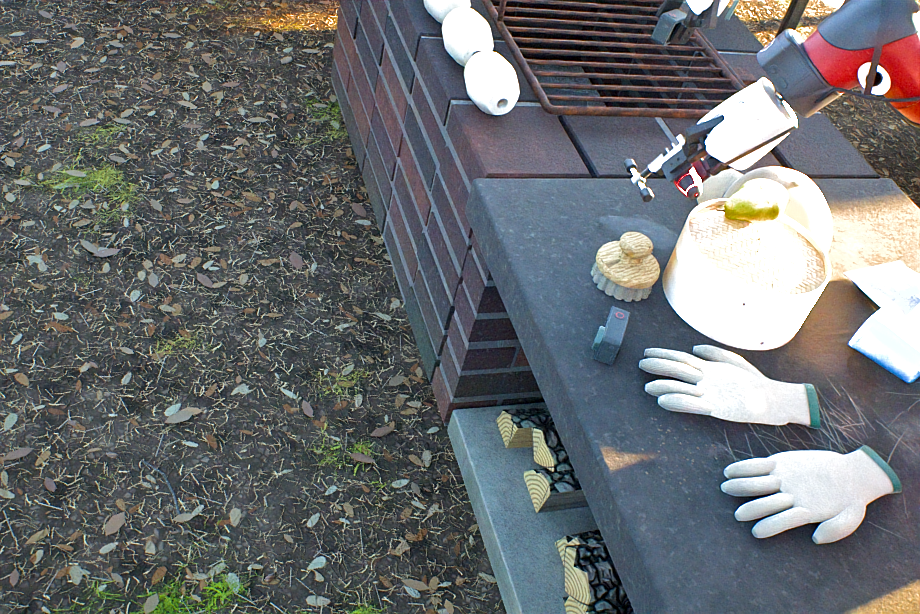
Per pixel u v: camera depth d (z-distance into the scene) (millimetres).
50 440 1629
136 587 1474
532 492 1661
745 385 1287
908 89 1202
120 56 2494
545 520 1645
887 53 1181
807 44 1229
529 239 1459
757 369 1353
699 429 1246
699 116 1813
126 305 1882
